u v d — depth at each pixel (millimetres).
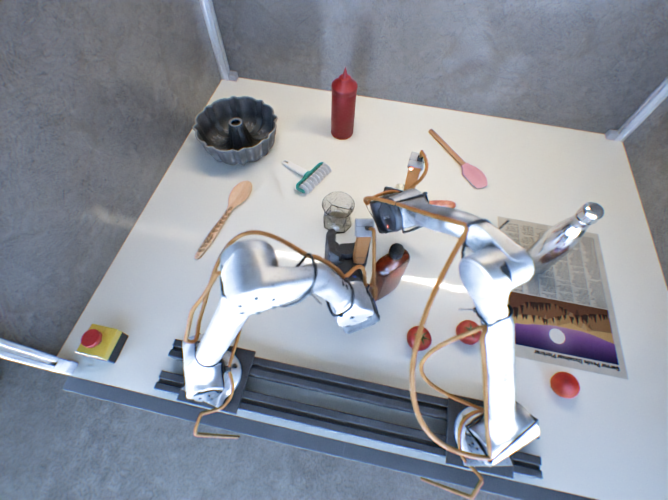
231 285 381
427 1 993
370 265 945
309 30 1133
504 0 952
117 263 930
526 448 733
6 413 1370
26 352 692
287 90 1312
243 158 1055
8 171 621
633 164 1142
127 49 842
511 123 1249
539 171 1134
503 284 430
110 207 887
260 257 396
